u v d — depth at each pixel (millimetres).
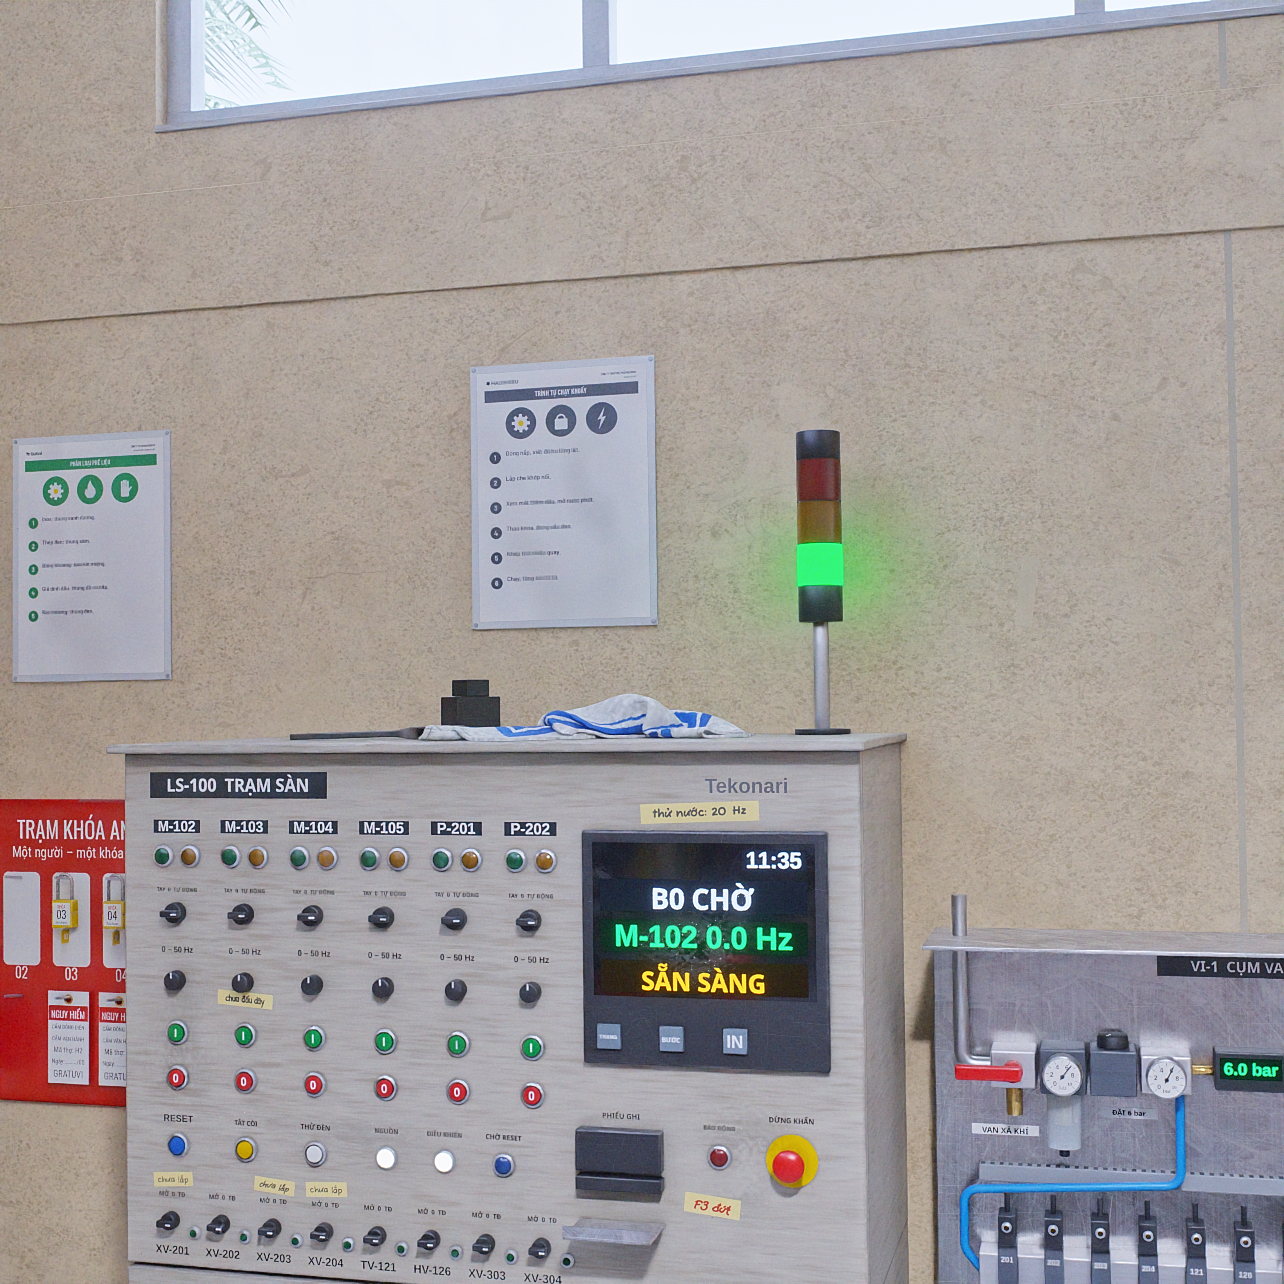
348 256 2749
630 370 2626
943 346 2511
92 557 2853
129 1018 2325
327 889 2257
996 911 2469
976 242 2497
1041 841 2456
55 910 2811
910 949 2498
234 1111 2282
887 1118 2276
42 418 2890
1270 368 2395
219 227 2809
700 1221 2118
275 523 2774
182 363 2825
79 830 2835
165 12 2888
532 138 2682
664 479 2612
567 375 2651
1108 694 2438
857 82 2554
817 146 2561
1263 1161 2283
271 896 2277
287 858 2273
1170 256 2433
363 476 2738
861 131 2545
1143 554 2431
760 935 2096
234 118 2808
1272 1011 2286
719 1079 2117
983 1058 2341
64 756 2860
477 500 2683
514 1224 2179
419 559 2709
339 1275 2237
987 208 2495
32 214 2899
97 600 2848
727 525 2585
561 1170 2165
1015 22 2532
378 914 2223
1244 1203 2287
